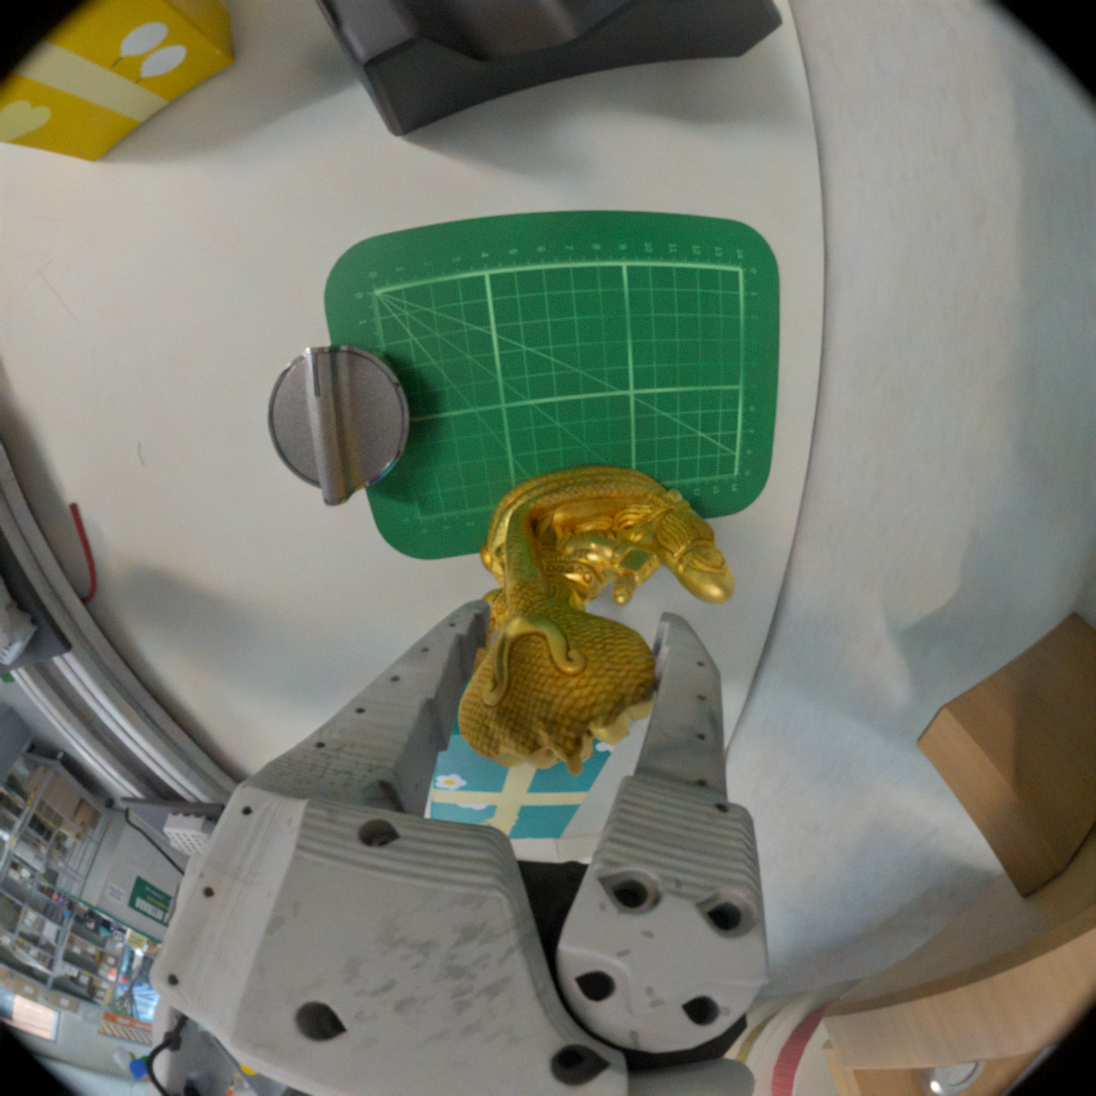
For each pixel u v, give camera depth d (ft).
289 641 0.640
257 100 0.250
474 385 0.485
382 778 0.173
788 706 0.775
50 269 0.260
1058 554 0.220
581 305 0.452
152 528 0.503
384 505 0.544
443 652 0.271
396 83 0.214
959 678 0.360
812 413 0.560
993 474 0.298
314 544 0.563
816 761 0.668
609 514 0.511
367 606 0.626
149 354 0.384
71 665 0.474
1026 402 0.234
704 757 0.196
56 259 0.257
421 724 0.221
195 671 0.649
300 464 0.457
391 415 0.448
